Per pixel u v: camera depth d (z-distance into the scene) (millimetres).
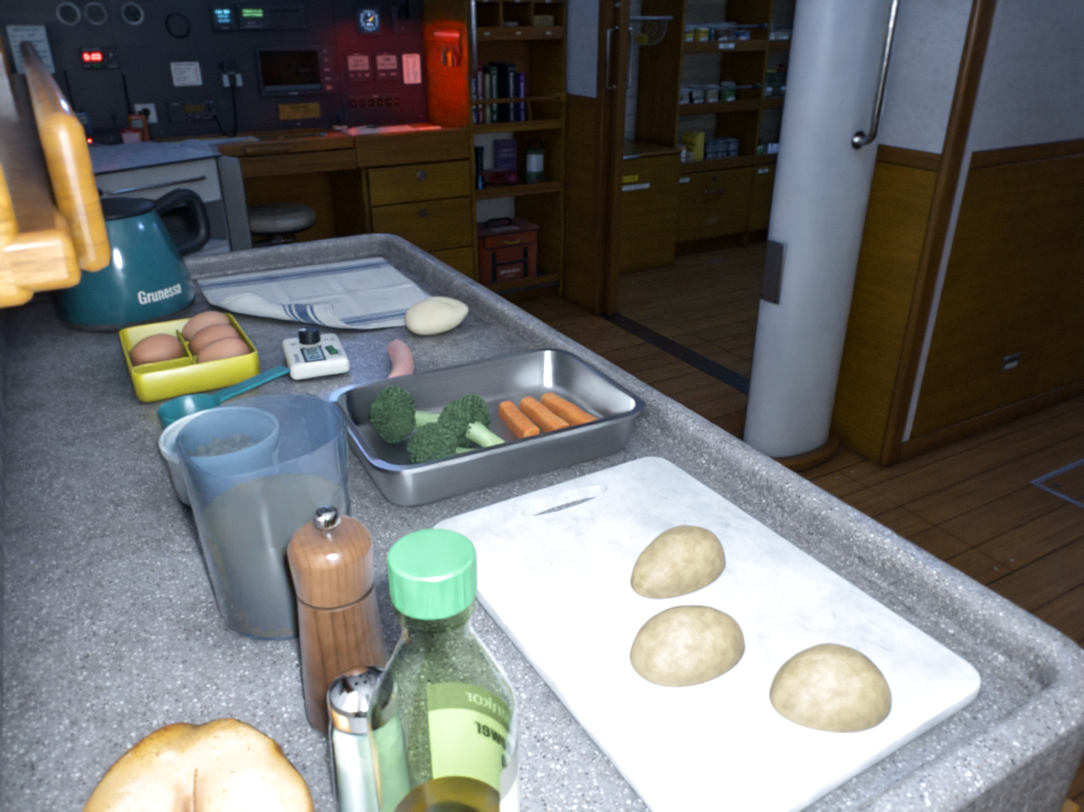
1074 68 2324
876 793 445
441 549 293
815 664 477
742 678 505
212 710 495
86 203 306
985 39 2080
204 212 1188
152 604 583
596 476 721
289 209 3477
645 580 573
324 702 464
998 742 438
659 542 586
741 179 4724
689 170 4514
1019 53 2181
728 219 4789
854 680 469
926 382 2544
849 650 487
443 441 694
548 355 892
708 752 455
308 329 970
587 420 802
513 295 4003
